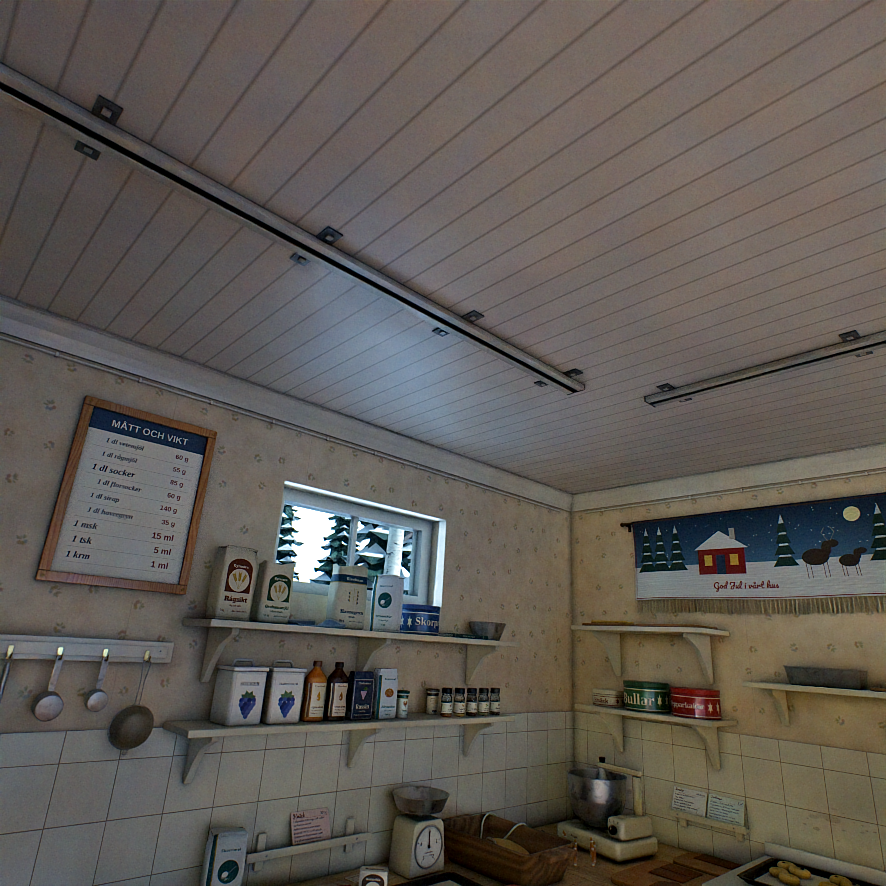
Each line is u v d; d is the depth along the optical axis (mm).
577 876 2186
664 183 1158
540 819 2805
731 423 2290
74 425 1816
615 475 3032
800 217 1224
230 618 1870
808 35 872
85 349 1865
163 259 1491
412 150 1117
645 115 1016
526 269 1444
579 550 3373
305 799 2060
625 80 956
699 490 2943
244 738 1962
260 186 1229
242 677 1845
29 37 945
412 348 1861
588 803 2515
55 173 1228
